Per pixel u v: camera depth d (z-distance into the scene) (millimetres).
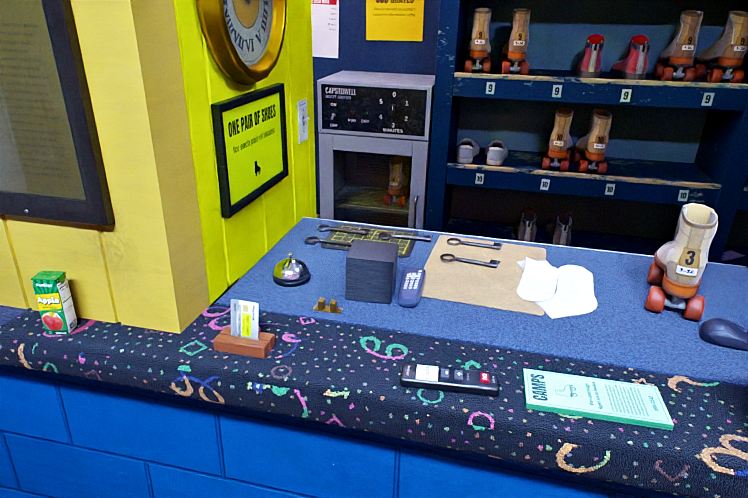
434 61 2703
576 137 2674
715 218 1068
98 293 1073
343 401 913
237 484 1286
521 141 2743
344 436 1147
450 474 1118
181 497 1354
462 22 2389
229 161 1152
